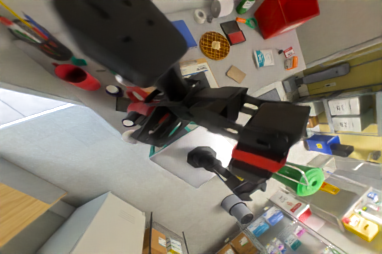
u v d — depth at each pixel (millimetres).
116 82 469
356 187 2279
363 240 1662
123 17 50
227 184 272
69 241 807
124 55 52
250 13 618
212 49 569
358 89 1610
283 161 92
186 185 1694
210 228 2013
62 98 808
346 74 1592
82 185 1247
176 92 97
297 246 1779
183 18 513
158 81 73
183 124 158
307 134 2412
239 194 280
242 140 91
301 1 626
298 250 1813
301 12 654
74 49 411
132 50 54
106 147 1262
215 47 563
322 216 2033
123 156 1336
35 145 1065
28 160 1066
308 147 2627
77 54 416
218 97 82
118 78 393
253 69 687
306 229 2000
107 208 1124
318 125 2365
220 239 2150
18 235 840
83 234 821
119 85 475
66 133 1126
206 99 88
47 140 1087
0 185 868
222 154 772
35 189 1012
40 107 1033
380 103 1295
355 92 1574
